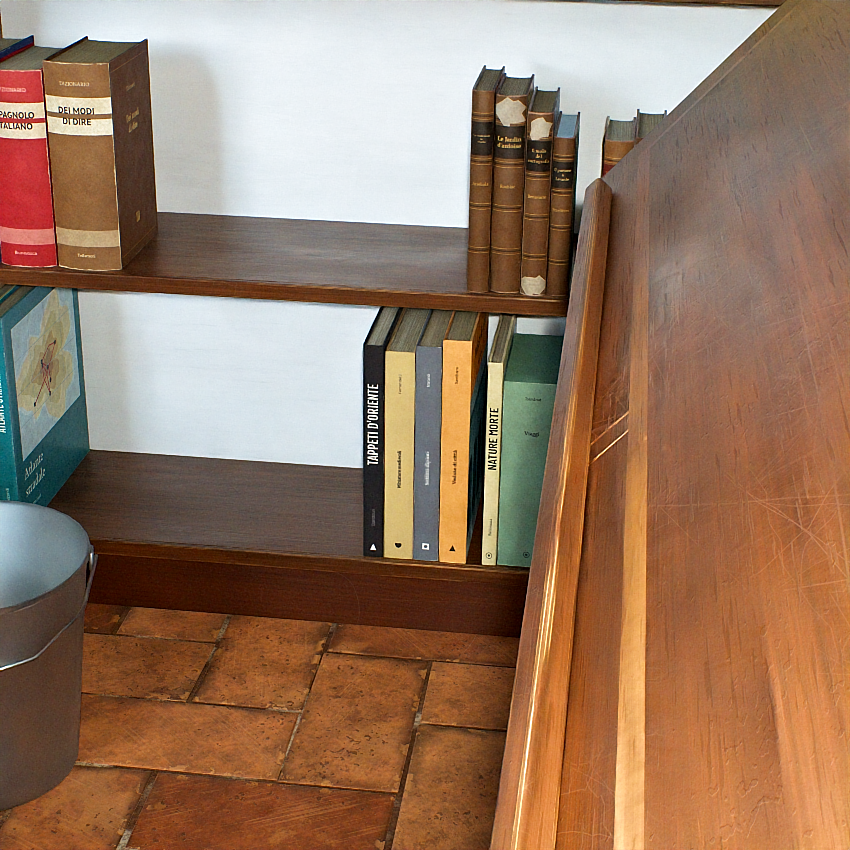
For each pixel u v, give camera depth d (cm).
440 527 200.0
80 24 206.7
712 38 197.2
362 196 211.0
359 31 202.4
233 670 196.5
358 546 205.3
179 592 208.3
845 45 81.5
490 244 186.0
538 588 54.4
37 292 205.7
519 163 180.8
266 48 204.8
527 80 186.7
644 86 200.6
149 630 204.9
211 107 208.8
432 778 177.1
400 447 196.3
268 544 205.4
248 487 220.5
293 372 222.4
